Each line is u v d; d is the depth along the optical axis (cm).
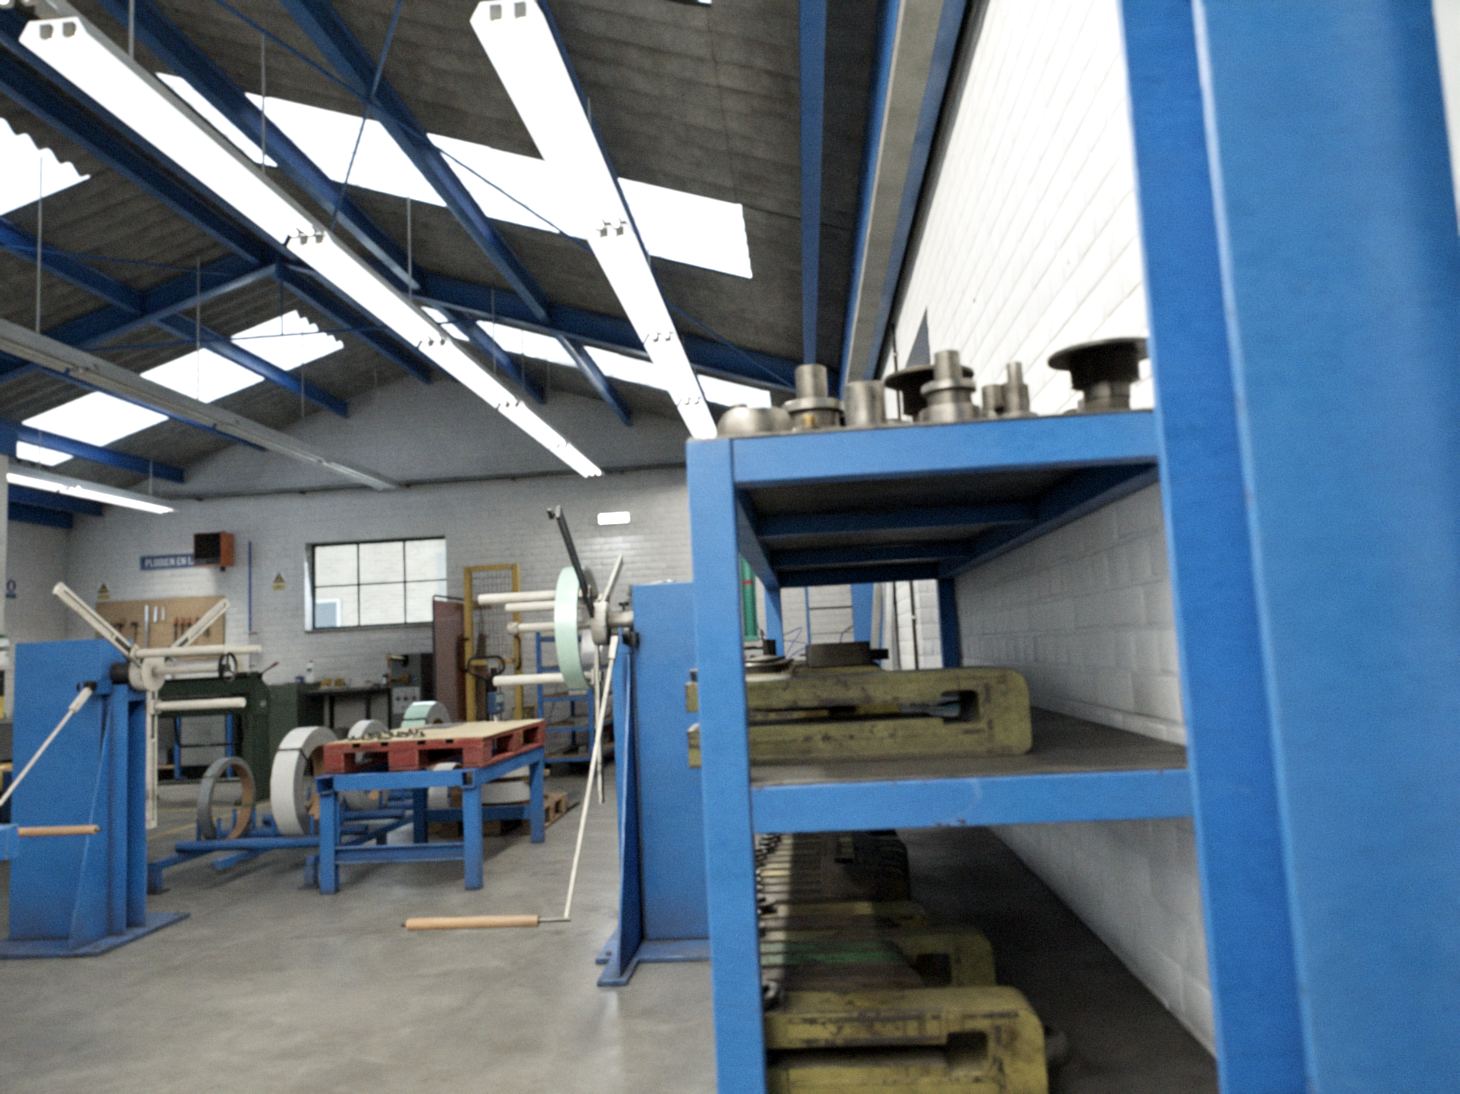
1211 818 91.3
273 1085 264.1
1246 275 78.3
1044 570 232.7
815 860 230.4
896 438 133.3
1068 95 191.4
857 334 534.7
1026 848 271.0
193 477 1150.5
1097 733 171.7
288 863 572.4
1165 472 94.7
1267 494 76.5
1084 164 185.1
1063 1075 140.2
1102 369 136.7
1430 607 74.8
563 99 339.2
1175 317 96.0
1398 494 75.8
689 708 151.1
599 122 452.6
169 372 954.1
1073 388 141.4
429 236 695.0
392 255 717.9
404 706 1048.6
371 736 524.2
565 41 396.4
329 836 489.0
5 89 536.4
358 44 435.2
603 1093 248.9
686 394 745.1
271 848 532.7
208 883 528.2
